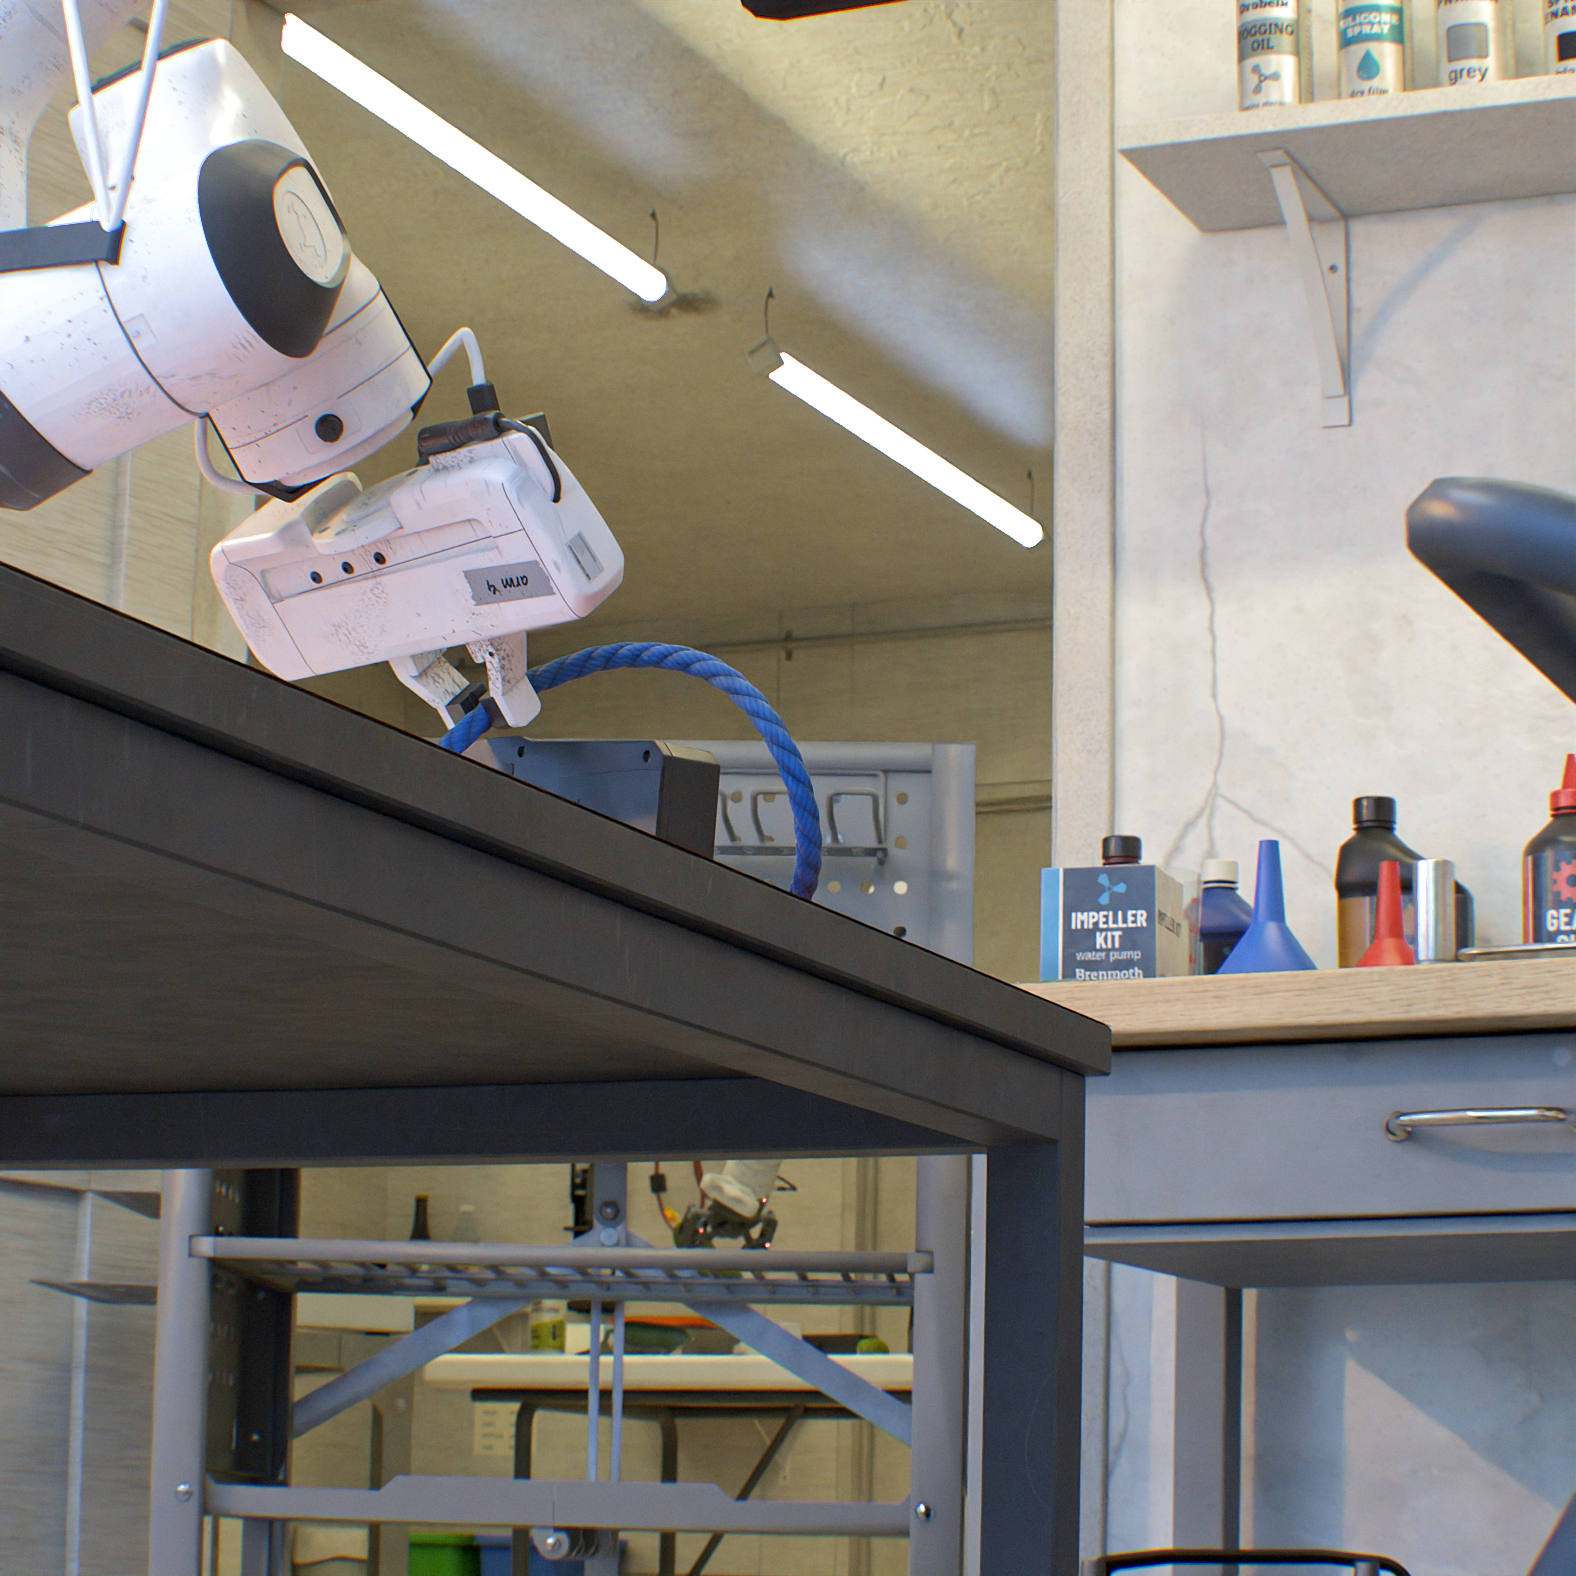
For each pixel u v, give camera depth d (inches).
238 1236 139.46
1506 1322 122.92
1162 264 134.85
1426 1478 122.99
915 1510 122.80
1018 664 322.65
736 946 62.90
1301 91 128.30
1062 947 110.94
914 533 307.15
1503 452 128.49
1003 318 253.78
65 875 57.95
